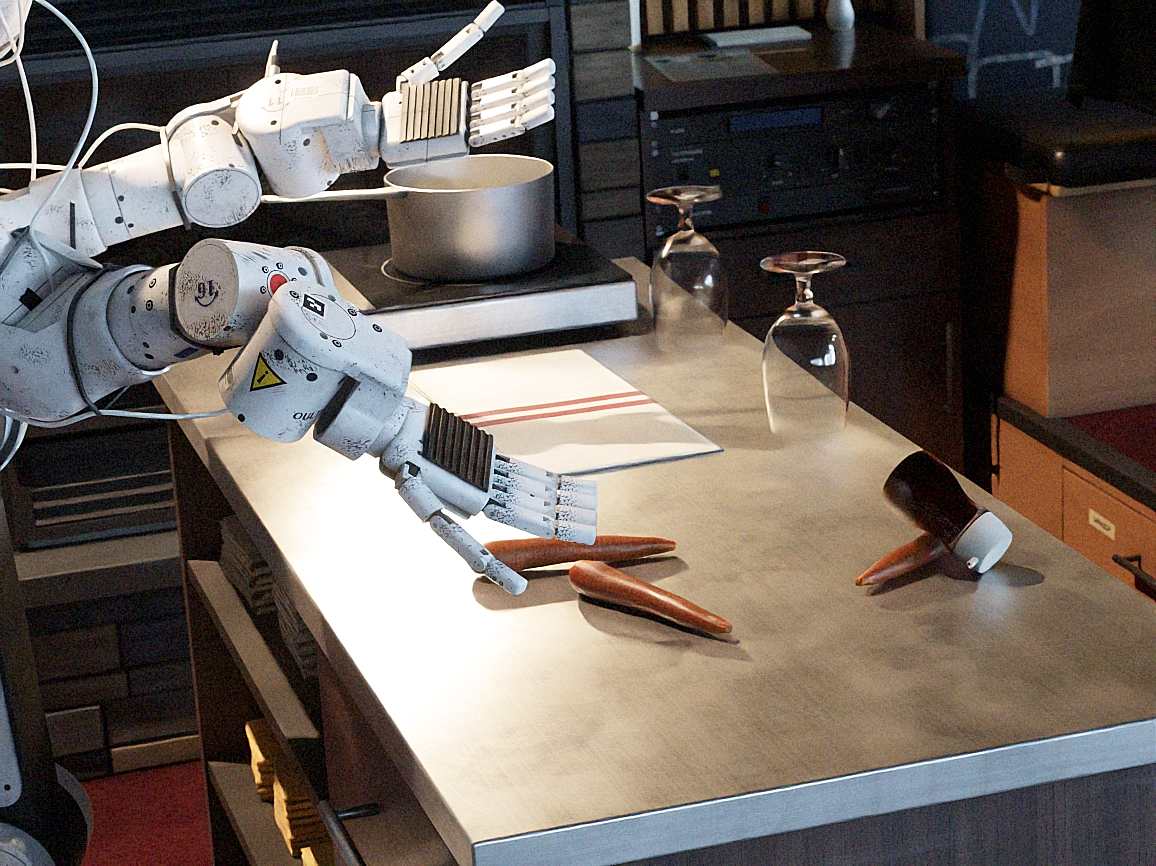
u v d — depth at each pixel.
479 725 2.030
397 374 2.080
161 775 4.226
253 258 2.115
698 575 2.302
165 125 4.468
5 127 4.003
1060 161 4.356
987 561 2.256
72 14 4.033
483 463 2.142
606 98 4.281
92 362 2.230
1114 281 4.466
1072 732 1.960
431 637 2.202
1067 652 2.100
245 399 2.085
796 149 4.446
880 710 2.015
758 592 2.257
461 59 4.582
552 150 4.278
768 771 1.926
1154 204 4.451
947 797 1.942
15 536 4.188
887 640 2.143
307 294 2.086
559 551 2.326
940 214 4.510
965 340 4.762
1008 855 1.981
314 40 4.093
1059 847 1.992
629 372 2.885
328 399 2.097
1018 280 4.528
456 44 2.741
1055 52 4.830
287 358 2.060
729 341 2.976
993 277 4.619
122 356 2.209
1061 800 1.982
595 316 3.018
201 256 2.129
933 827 1.957
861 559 2.317
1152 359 4.524
